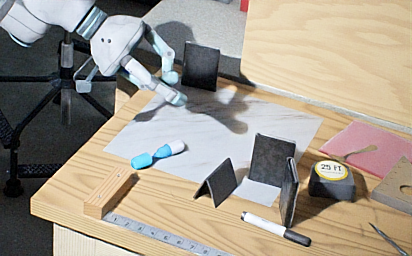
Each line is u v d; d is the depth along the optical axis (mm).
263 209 1759
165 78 1730
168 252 1648
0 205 3117
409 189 1859
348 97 2078
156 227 1684
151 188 1779
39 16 1673
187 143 1914
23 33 1697
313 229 1723
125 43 1673
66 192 1743
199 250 1638
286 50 2084
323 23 2017
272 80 2134
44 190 1741
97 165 1823
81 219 1695
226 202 1765
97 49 1694
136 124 1954
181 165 1848
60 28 4195
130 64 1670
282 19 2051
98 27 1688
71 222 1708
